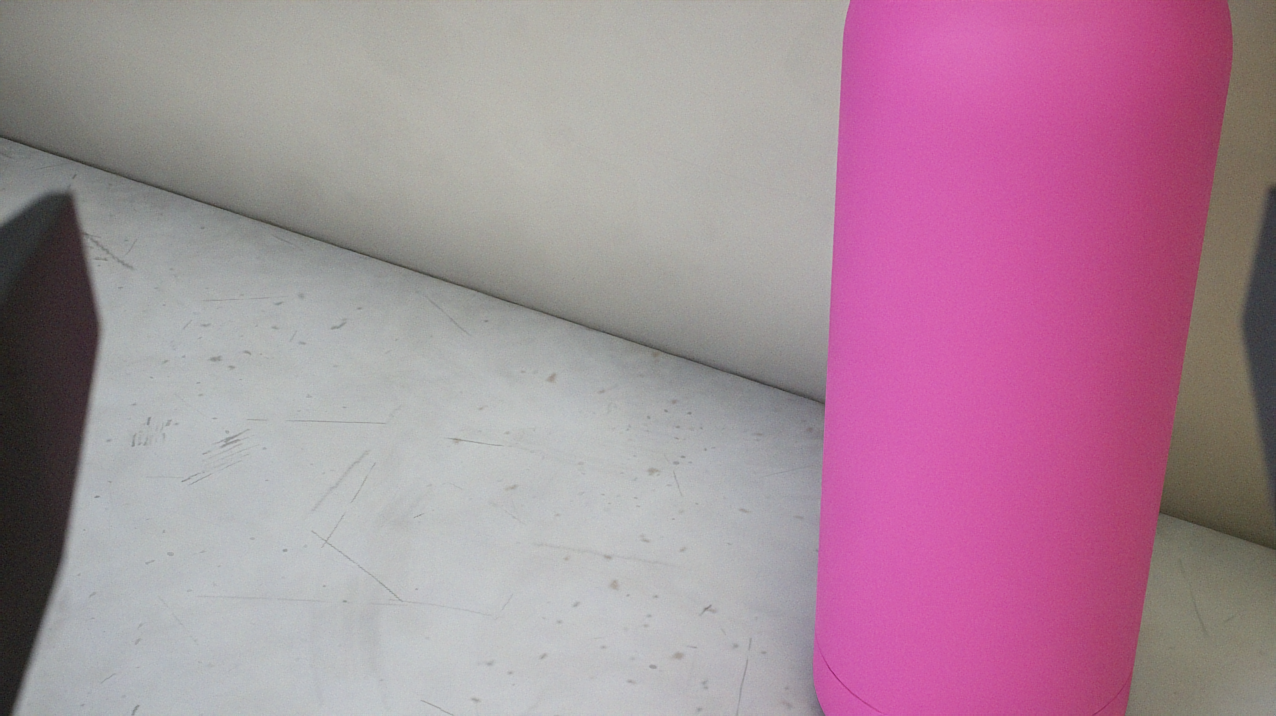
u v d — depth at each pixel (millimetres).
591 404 591
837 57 536
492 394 596
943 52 370
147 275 649
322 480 563
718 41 553
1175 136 376
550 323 626
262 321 627
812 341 588
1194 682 497
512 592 525
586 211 607
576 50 579
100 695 495
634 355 612
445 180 630
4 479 113
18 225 119
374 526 547
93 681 499
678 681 498
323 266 653
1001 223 380
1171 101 371
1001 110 368
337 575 530
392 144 634
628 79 575
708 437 578
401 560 535
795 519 548
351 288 642
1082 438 407
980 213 380
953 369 400
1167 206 385
